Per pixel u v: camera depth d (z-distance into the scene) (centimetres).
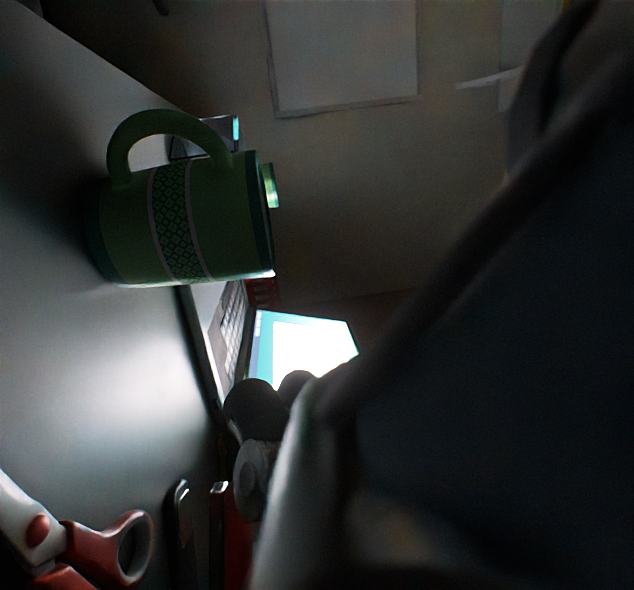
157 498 25.0
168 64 131.5
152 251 20.9
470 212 158.1
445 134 147.1
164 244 20.7
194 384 36.6
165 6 69.4
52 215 18.1
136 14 126.1
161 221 20.4
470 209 157.7
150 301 28.7
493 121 147.0
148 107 34.5
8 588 12.8
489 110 145.5
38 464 15.0
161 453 26.7
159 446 26.5
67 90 21.1
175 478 28.5
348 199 152.1
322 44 132.6
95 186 21.5
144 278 22.5
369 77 137.3
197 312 36.2
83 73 23.2
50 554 14.0
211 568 26.0
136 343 25.3
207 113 137.5
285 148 143.8
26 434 14.6
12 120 16.3
